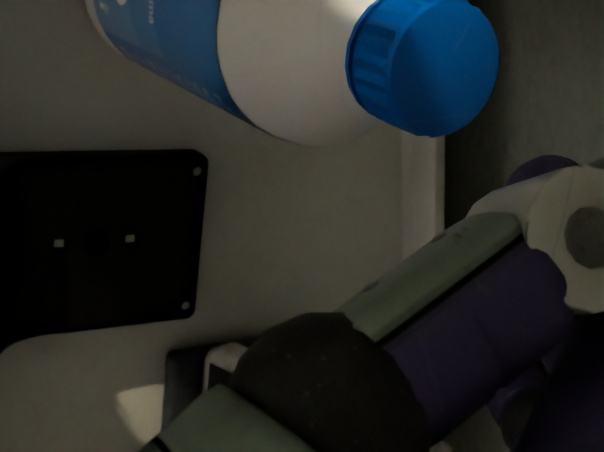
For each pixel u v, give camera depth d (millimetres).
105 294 385
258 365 93
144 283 393
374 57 214
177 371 417
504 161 491
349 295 472
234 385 96
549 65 445
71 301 378
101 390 415
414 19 209
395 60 209
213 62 255
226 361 409
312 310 462
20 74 355
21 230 355
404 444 90
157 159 379
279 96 244
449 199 543
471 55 219
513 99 473
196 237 399
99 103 375
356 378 90
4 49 349
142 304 396
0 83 352
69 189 363
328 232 453
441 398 94
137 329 415
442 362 94
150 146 391
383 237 471
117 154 374
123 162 372
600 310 102
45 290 371
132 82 379
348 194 452
